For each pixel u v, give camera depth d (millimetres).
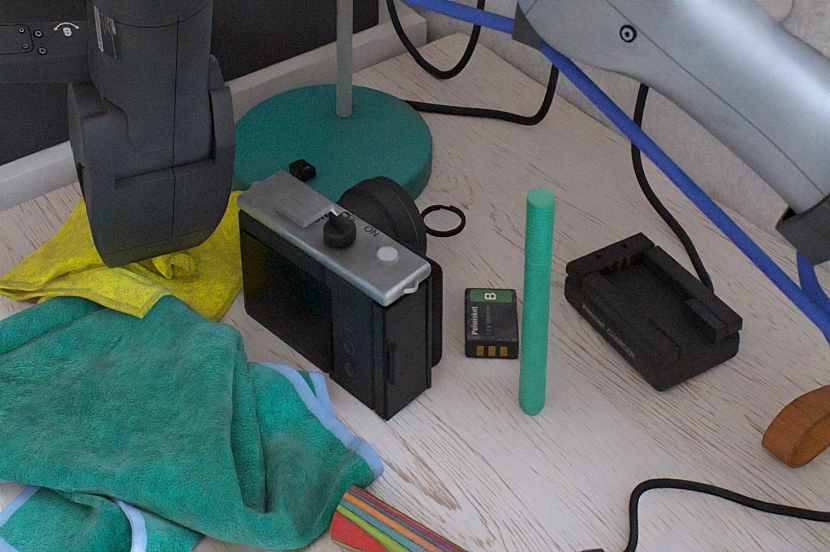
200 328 736
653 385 735
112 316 766
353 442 697
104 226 730
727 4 461
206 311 792
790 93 460
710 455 701
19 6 899
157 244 766
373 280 694
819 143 460
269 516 634
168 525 647
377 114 944
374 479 671
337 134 923
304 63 1054
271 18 1032
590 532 659
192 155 723
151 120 690
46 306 783
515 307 779
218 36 1008
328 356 740
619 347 757
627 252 798
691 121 902
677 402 733
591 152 942
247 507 633
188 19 650
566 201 892
